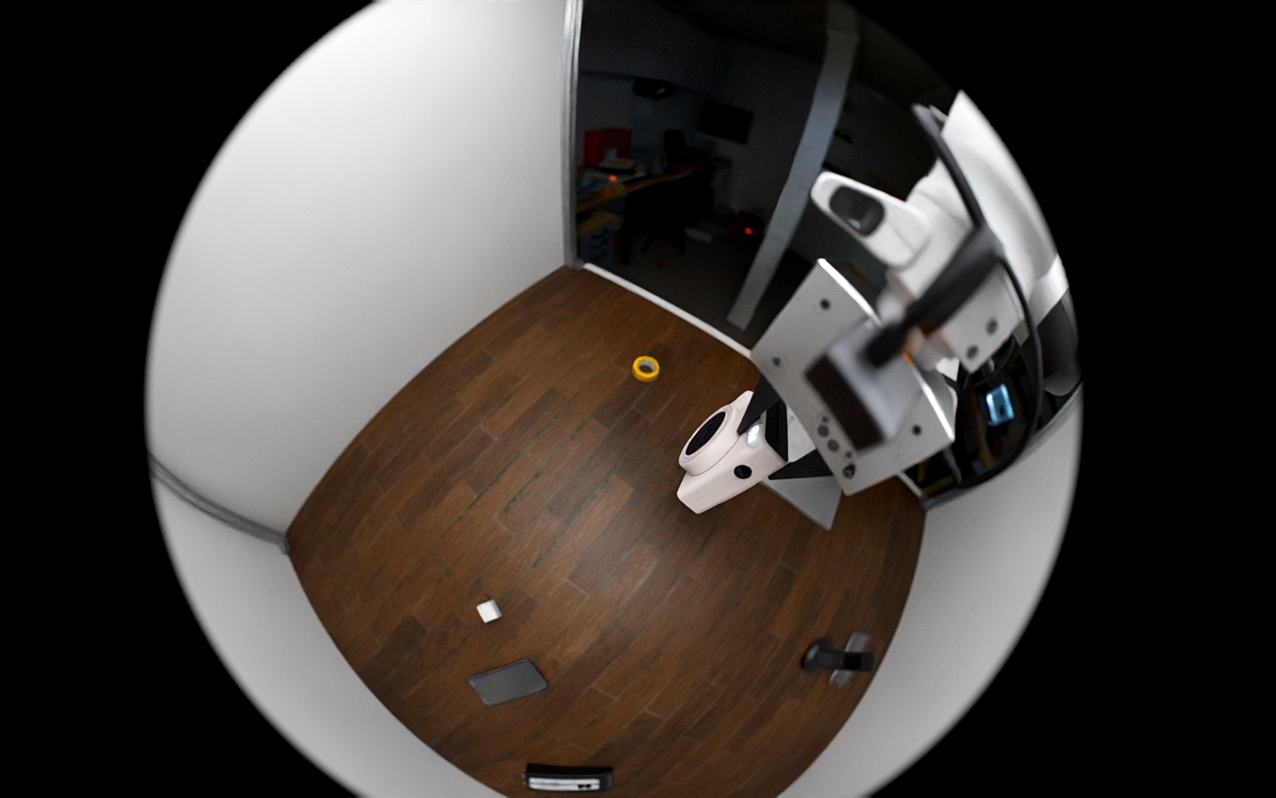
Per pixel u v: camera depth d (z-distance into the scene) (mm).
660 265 2350
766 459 230
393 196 338
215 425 156
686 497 295
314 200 206
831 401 94
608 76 1211
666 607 444
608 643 405
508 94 339
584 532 509
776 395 210
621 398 656
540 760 243
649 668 381
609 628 420
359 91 117
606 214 1754
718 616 434
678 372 703
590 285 847
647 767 244
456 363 676
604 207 2360
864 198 79
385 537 451
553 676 362
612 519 524
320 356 380
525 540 492
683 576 475
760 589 459
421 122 266
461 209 484
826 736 216
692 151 2380
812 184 1006
